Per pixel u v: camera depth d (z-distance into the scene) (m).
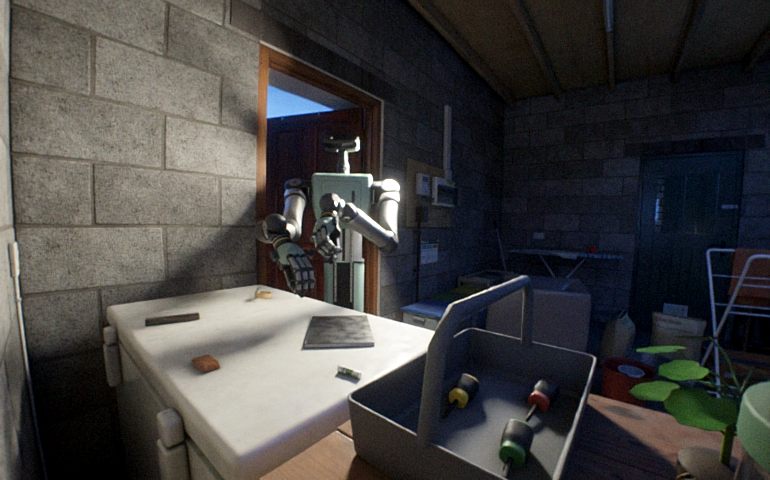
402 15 2.250
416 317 2.240
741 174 2.751
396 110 2.282
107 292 1.016
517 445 0.314
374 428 0.304
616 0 2.093
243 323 0.865
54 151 0.874
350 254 1.747
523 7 2.236
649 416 0.400
